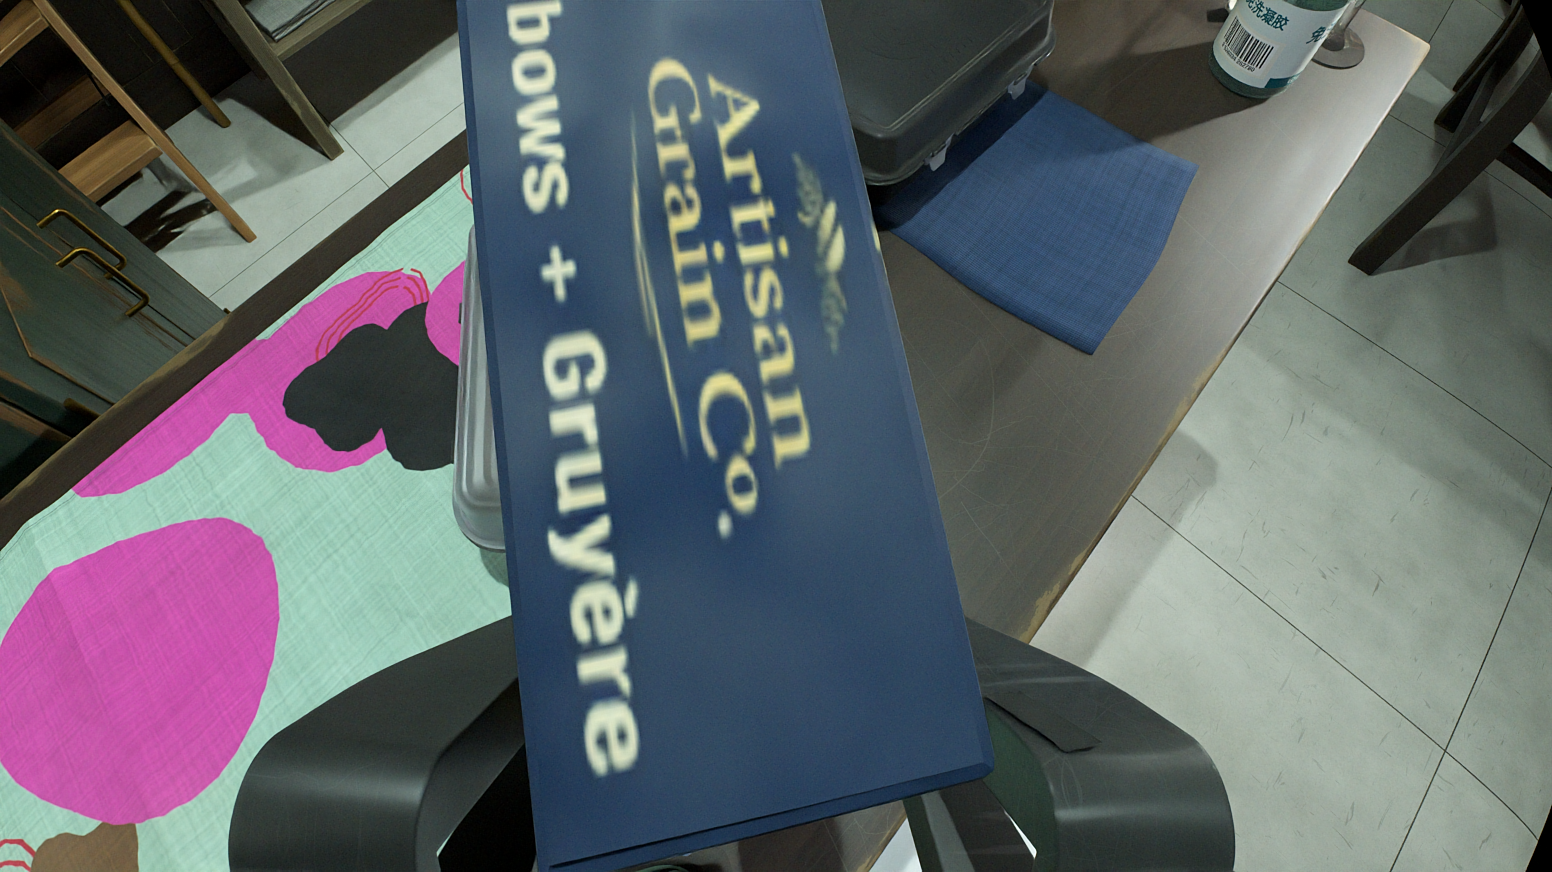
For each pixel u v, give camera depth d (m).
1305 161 0.519
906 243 0.509
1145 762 0.069
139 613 0.429
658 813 0.058
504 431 0.065
